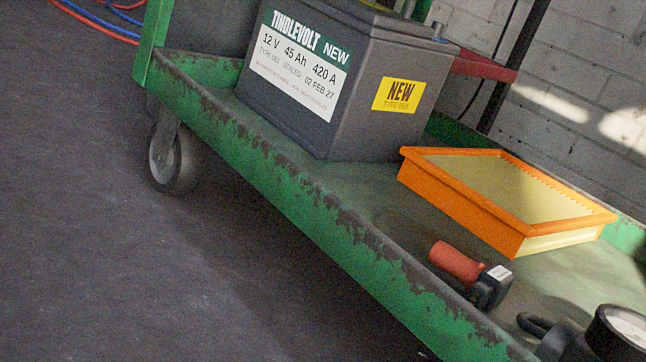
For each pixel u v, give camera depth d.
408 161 0.687
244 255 0.692
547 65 1.364
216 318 0.573
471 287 0.467
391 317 0.678
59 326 0.496
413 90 0.707
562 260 0.646
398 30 0.645
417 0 0.980
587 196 0.774
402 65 0.672
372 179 0.676
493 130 1.467
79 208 0.665
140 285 0.579
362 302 0.686
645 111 1.216
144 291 0.573
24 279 0.533
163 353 0.508
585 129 1.304
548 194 0.744
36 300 0.514
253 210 0.802
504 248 0.601
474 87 1.504
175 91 0.660
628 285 0.645
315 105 0.686
